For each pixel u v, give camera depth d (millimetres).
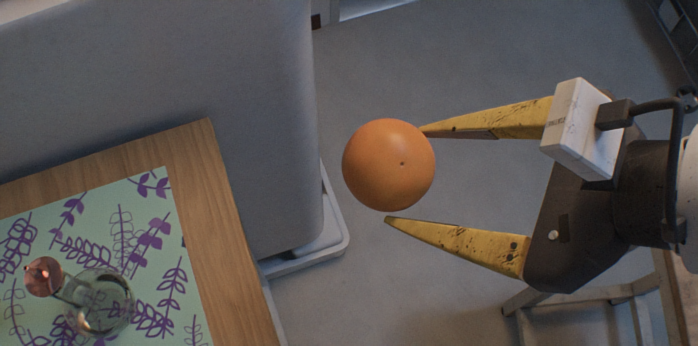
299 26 556
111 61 488
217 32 506
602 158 249
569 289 307
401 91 1535
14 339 510
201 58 532
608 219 290
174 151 587
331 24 1618
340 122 1499
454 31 1611
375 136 410
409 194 412
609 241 287
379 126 415
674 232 240
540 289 319
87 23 436
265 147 744
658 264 645
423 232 394
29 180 574
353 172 414
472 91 1536
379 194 410
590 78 1557
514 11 1642
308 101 699
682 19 1416
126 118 574
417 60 1573
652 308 1310
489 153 1467
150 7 447
